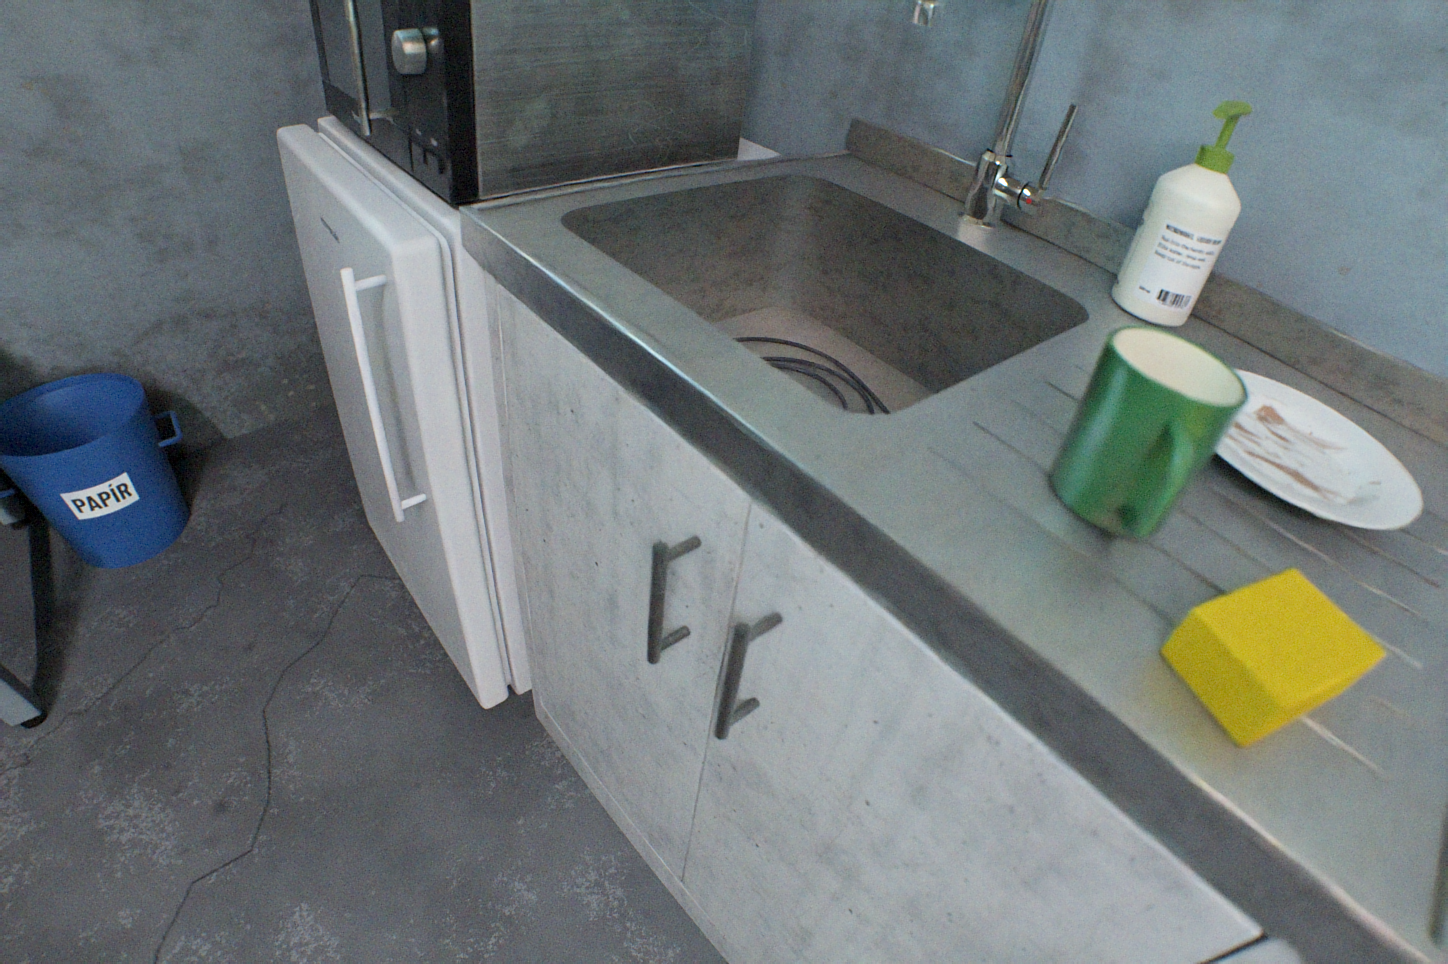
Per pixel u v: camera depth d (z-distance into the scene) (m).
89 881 0.889
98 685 1.109
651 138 0.792
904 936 0.540
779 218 0.851
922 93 0.823
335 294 0.922
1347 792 0.276
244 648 1.218
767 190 0.811
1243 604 0.310
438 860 1.001
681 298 0.822
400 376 0.775
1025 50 0.647
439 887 0.971
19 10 1.012
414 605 1.355
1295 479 0.456
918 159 0.848
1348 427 0.500
